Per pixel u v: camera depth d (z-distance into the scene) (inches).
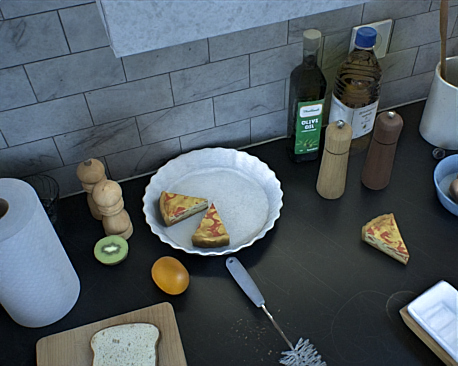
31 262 28.10
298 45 37.29
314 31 34.05
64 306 32.36
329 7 19.38
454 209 36.37
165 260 33.15
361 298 32.79
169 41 18.10
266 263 34.94
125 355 29.48
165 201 37.46
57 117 34.70
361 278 33.81
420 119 44.53
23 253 27.31
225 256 35.48
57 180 38.65
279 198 36.87
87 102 34.66
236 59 36.30
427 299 30.68
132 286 34.13
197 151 40.68
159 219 37.64
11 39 29.86
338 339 30.95
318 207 38.16
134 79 34.62
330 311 32.25
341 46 38.74
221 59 35.87
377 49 39.68
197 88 36.96
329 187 37.70
